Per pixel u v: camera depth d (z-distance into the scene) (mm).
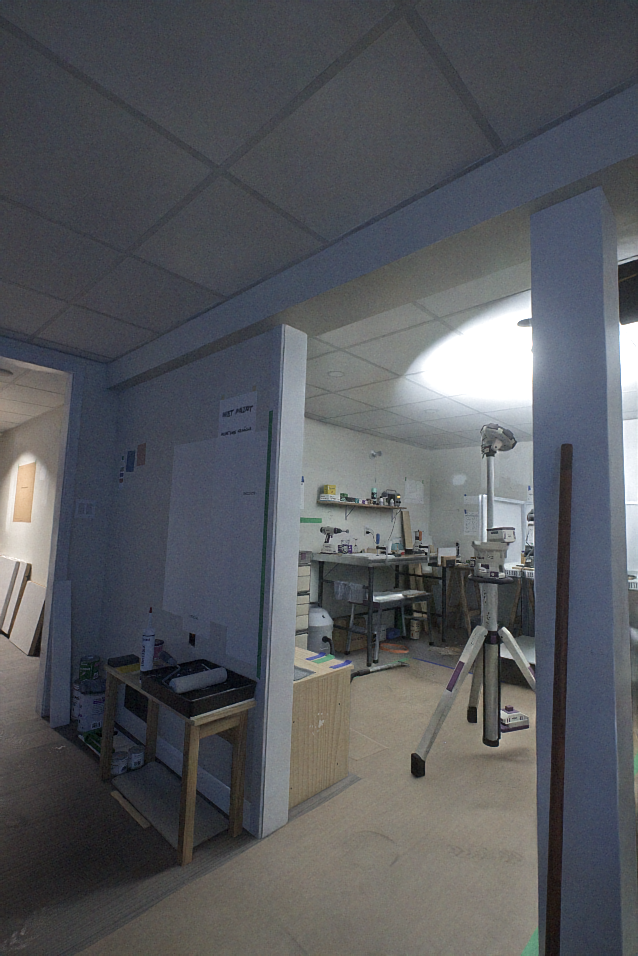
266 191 1357
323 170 1268
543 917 999
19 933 1271
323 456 4428
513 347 2455
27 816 1759
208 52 958
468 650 2322
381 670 3655
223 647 1961
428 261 1400
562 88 1008
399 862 1590
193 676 1764
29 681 3155
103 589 2889
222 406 2145
